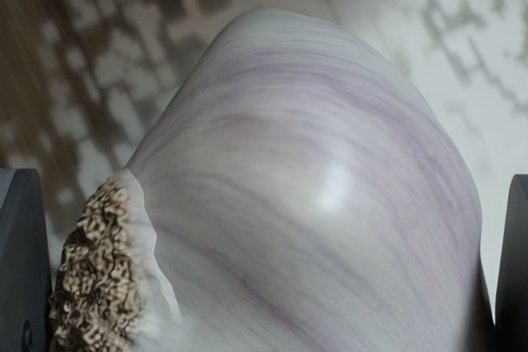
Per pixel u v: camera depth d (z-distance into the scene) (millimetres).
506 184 161
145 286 117
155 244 118
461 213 118
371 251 109
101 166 166
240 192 110
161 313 117
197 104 120
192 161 116
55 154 168
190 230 115
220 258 112
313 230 107
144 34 168
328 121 111
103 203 123
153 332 116
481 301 124
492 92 163
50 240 166
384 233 110
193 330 115
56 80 170
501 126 162
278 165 110
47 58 170
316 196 108
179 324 116
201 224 114
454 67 164
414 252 113
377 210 109
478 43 164
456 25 165
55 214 168
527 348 116
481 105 163
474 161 162
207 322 115
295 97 112
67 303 124
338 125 111
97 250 120
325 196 108
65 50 170
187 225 115
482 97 163
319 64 117
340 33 129
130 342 117
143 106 168
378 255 109
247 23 129
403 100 118
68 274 124
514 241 123
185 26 167
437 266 116
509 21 164
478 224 121
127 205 121
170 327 116
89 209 124
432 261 115
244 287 112
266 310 111
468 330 120
